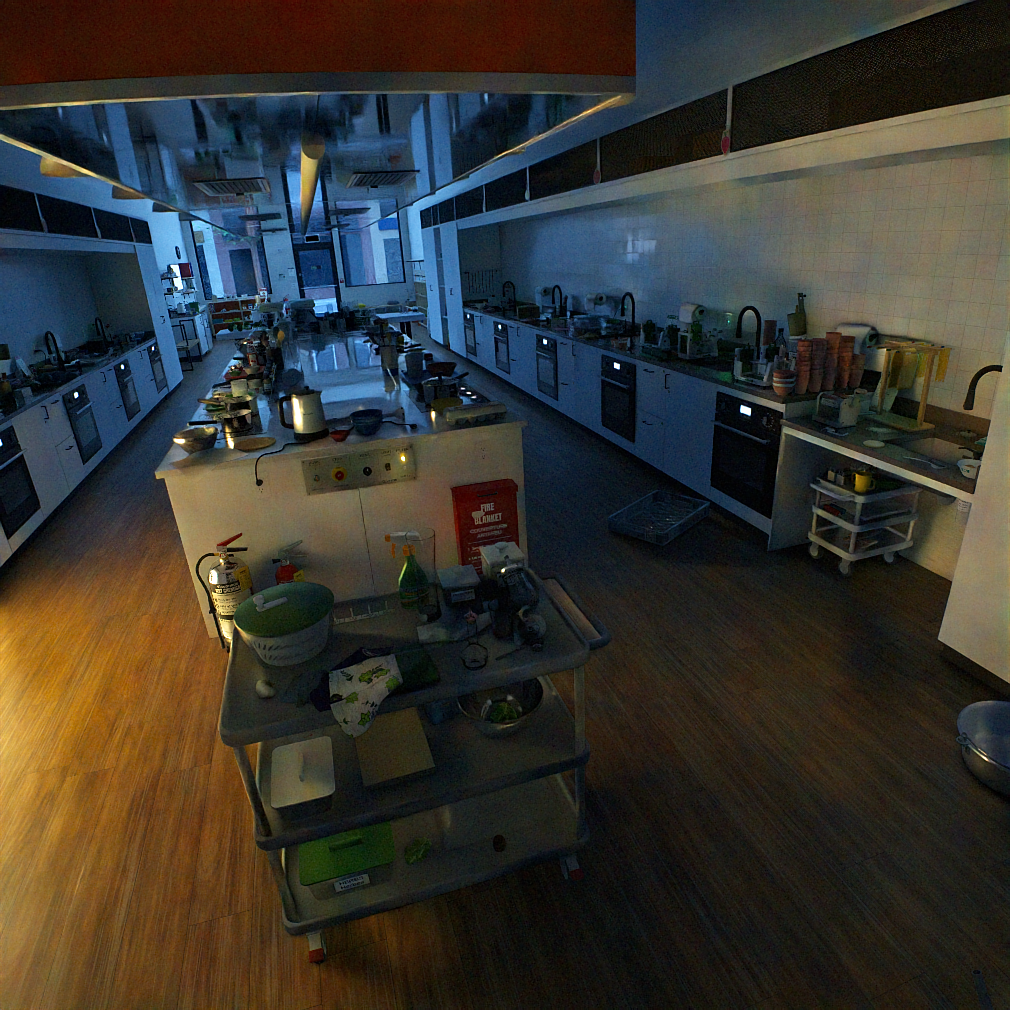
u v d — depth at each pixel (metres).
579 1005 1.499
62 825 2.072
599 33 1.481
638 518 4.186
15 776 2.289
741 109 3.240
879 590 3.192
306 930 1.564
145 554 4.104
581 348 5.764
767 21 3.727
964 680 2.506
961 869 1.745
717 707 2.474
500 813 1.874
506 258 9.445
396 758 1.642
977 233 2.774
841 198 3.480
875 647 2.757
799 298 3.902
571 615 3.158
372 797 1.551
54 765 2.341
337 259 16.918
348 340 6.284
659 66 4.897
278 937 1.696
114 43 1.215
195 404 8.555
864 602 3.099
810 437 3.184
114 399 6.547
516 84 1.471
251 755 2.364
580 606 1.716
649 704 2.517
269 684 1.422
